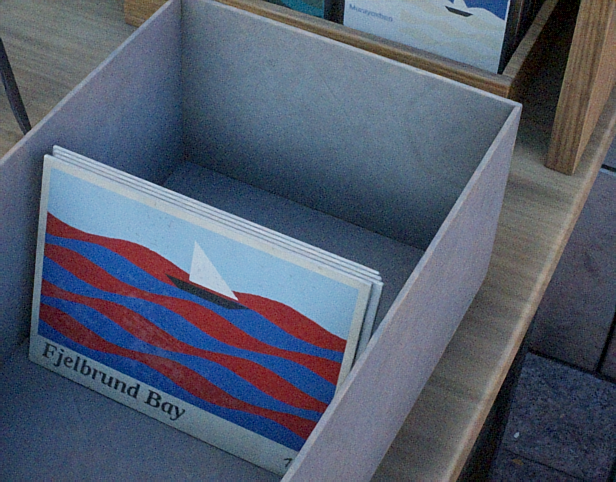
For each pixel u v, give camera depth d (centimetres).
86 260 56.0
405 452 57.7
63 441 56.9
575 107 68.7
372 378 48.8
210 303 53.8
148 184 53.7
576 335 156.6
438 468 57.1
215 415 56.2
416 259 66.2
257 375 54.3
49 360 59.5
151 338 56.1
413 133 61.9
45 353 59.4
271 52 62.9
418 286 50.6
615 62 74.1
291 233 67.2
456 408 59.6
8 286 57.7
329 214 68.4
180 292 54.3
